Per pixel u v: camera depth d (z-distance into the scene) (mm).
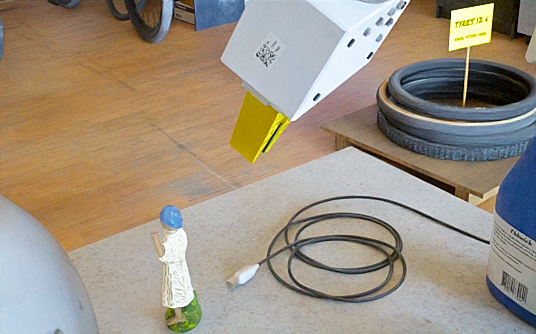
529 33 4072
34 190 2799
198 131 3244
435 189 889
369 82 3720
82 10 5185
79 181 2855
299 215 845
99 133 3259
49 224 2571
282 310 691
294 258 768
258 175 2857
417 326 663
